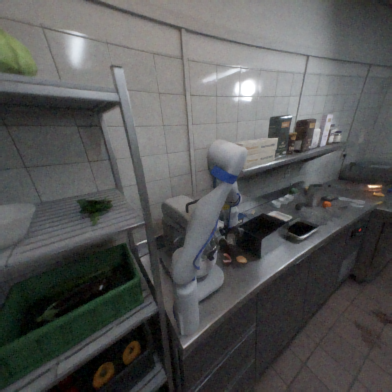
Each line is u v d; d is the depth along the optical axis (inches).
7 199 30.38
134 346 36.43
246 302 36.51
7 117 28.19
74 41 29.94
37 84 15.91
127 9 32.02
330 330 63.15
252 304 38.11
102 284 27.99
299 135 54.11
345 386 51.63
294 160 50.32
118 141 36.21
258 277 37.58
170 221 36.12
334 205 66.83
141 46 34.74
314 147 60.83
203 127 46.40
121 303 28.40
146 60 35.67
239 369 41.26
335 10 62.71
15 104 27.46
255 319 40.43
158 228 46.81
